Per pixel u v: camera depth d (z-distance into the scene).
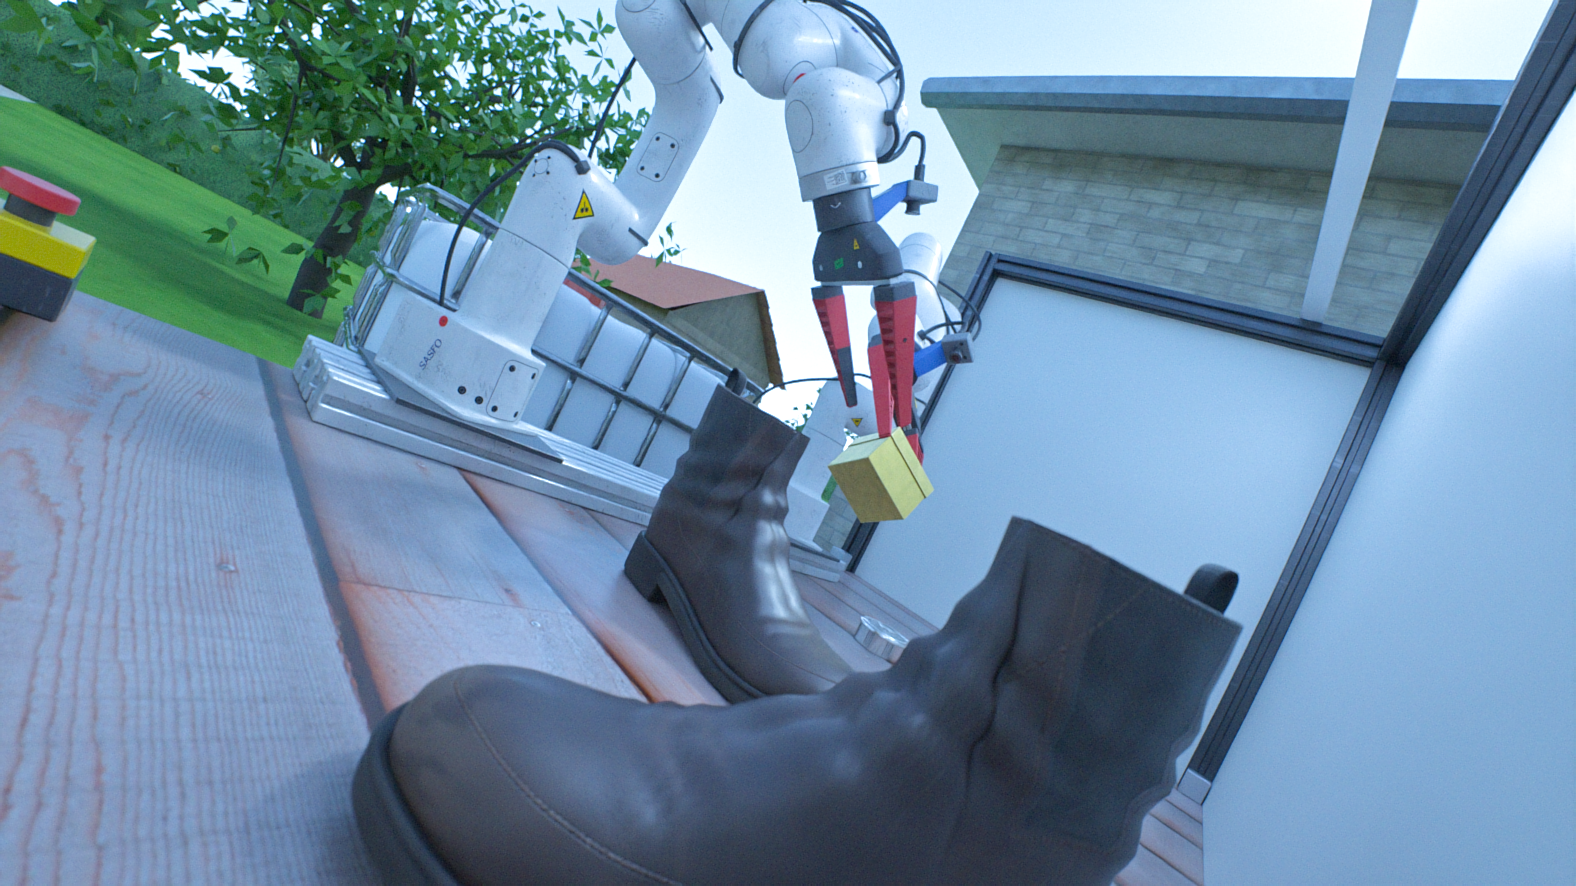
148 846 0.136
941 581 1.306
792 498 1.029
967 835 0.198
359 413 0.503
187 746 0.166
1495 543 0.236
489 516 0.499
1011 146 2.834
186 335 0.497
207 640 0.207
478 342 0.569
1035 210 2.665
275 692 0.204
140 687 0.174
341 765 0.191
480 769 0.163
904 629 1.051
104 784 0.143
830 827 0.180
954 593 1.282
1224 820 0.602
